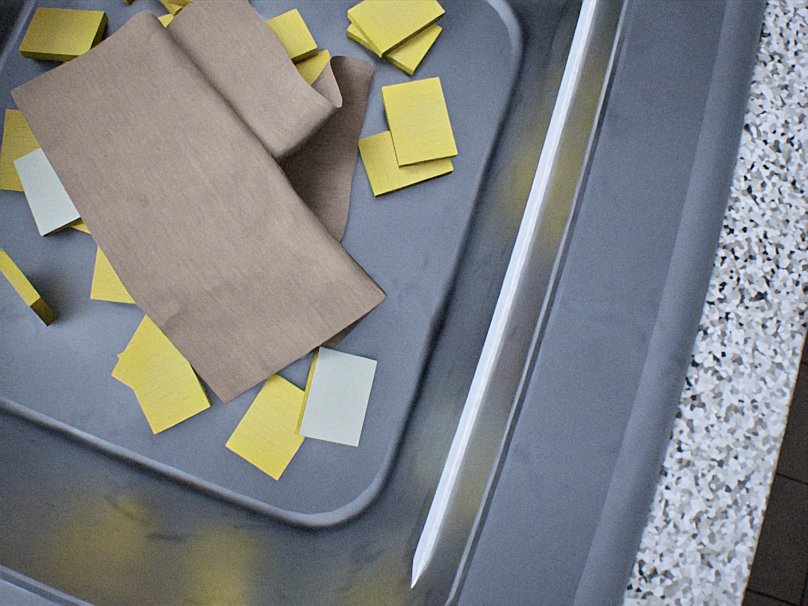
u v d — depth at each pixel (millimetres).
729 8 267
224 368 394
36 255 422
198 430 402
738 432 237
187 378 392
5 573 228
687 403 240
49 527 273
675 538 230
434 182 431
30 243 423
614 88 260
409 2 437
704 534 231
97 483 344
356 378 397
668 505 233
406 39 436
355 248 423
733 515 232
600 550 227
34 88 407
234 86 410
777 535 1075
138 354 394
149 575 265
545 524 230
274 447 392
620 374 239
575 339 242
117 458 394
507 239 330
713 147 254
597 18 302
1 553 238
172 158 390
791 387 240
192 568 287
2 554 237
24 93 405
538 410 237
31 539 257
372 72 431
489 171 427
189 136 386
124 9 454
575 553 228
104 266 404
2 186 422
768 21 269
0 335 412
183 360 394
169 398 390
